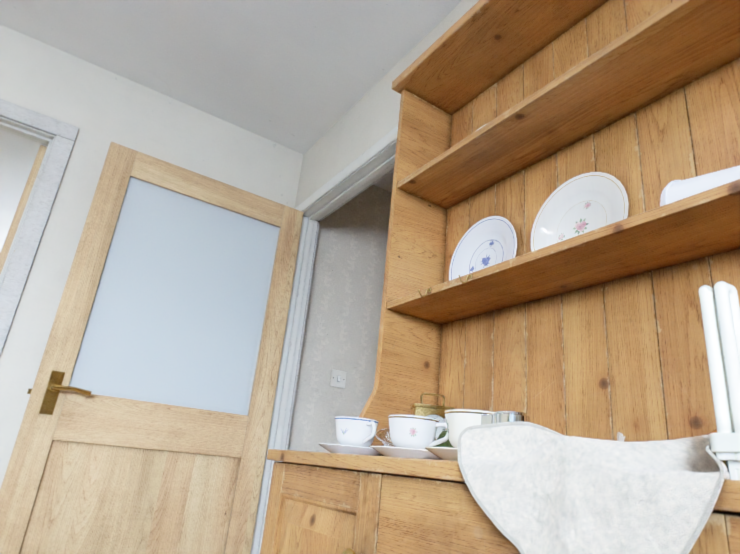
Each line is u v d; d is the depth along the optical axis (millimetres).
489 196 1349
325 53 2114
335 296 2724
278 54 2143
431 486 649
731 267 809
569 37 1257
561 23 1252
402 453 816
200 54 2186
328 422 2527
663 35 859
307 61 2165
